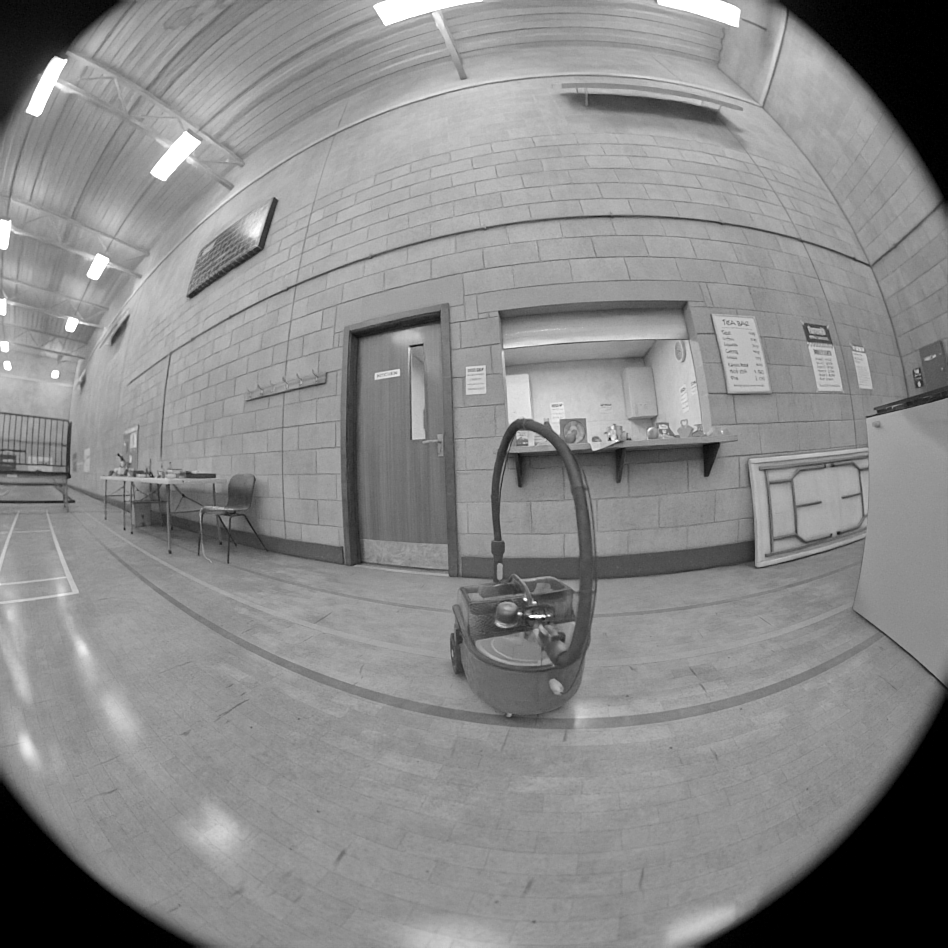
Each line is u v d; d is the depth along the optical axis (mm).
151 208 4110
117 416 4942
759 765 236
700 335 1768
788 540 1338
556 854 245
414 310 2439
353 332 2639
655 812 274
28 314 4174
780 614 823
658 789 338
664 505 1828
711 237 1693
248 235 3260
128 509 4384
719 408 1717
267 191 3462
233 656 974
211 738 495
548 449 1851
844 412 1244
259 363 3026
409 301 2484
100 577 1286
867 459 1077
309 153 3260
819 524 1237
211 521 3214
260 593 1730
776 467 1483
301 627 1354
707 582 1457
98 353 6796
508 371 4956
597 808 348
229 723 588
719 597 1226
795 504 1355
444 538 2386
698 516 1739
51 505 3342
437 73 2693
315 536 2657
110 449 5090
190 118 2344
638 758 467
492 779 506
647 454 1886
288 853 215
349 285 2698
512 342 2364
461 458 2282
